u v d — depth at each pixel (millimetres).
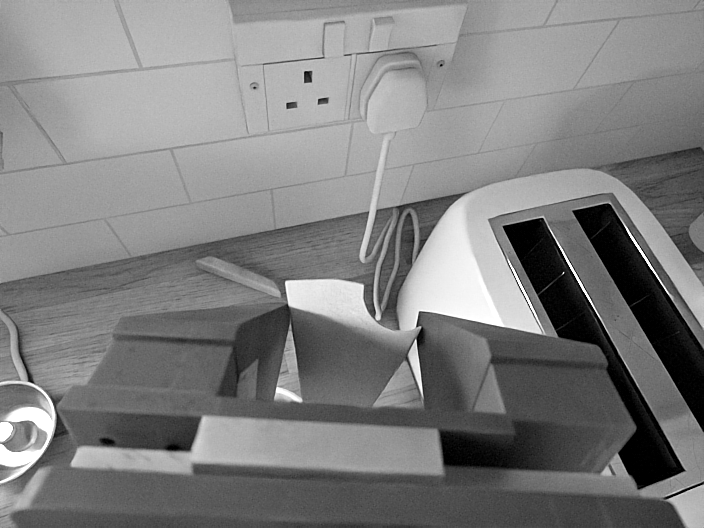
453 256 311
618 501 70
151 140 343
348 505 67
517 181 328
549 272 320
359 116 340
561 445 89
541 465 94
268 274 480
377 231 520
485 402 97
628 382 271
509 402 88
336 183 463
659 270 304
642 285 315
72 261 447
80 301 444
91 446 83
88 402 77
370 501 67
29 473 373
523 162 538
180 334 93
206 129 349
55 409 369
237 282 470
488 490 70
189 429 79
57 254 430
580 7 353
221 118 344
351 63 295
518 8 336
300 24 260
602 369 97
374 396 164
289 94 302
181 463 76
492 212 312
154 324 95
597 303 287
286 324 180
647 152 613
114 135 329
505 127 464
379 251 508
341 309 171
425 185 518
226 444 73
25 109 291
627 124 531
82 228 408
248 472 72
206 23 276
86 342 427
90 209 389
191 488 67
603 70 430
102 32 263
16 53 259
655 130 565
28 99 285
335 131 394
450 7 280
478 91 404
